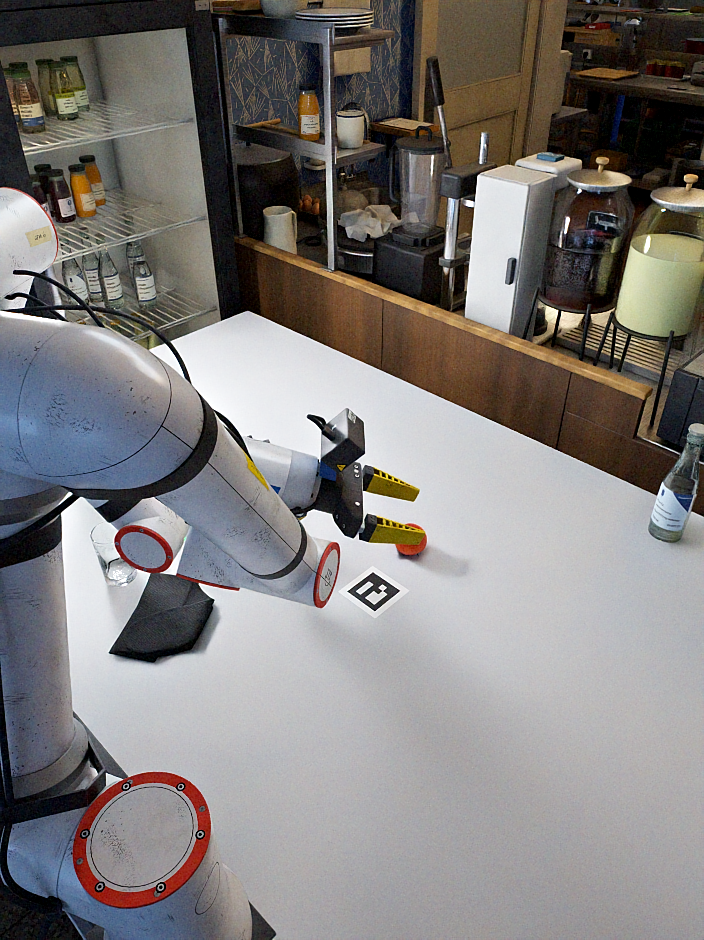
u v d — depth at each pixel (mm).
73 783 646
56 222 2235
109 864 592
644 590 1185
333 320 2060
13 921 1596
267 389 1718
